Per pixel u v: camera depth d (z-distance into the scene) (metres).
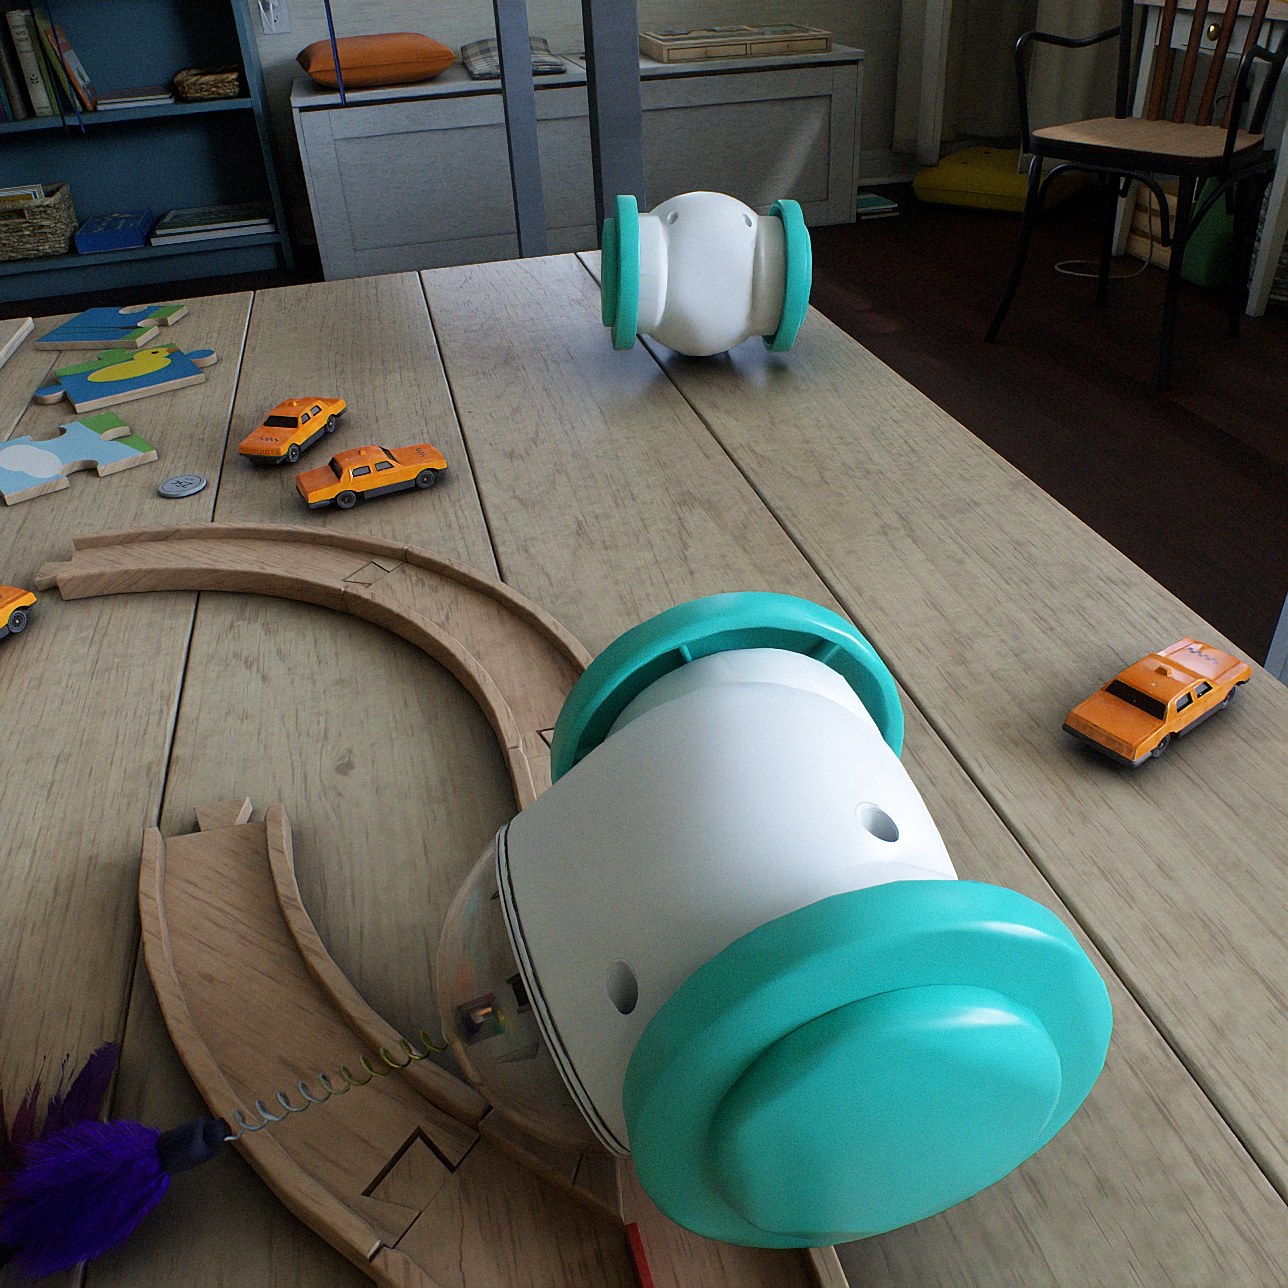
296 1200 0.245
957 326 2.395
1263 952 0.302
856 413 0.626
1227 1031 0.282
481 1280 0.234
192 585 0.494
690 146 2.968
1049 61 2.906
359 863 0.348
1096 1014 0.195
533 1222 0.244
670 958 0.197
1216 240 2.496
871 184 3.582
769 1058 0.179
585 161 2.926
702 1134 0.190
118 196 3.088
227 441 0.645
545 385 0.685
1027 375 2.141
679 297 0.653
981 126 3.514
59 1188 0.238
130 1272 0.244
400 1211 0.247
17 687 0.439
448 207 2.907
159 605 0.487
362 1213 0.247
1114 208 2.307
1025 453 1.850
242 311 0.851
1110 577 0.468
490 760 0.388
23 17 2.636
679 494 0.552
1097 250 2.845
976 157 3.333
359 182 2.823
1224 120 2.067
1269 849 0.334
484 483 0.573
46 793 0.384
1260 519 1.628
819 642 0.272
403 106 2.745
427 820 0.364
